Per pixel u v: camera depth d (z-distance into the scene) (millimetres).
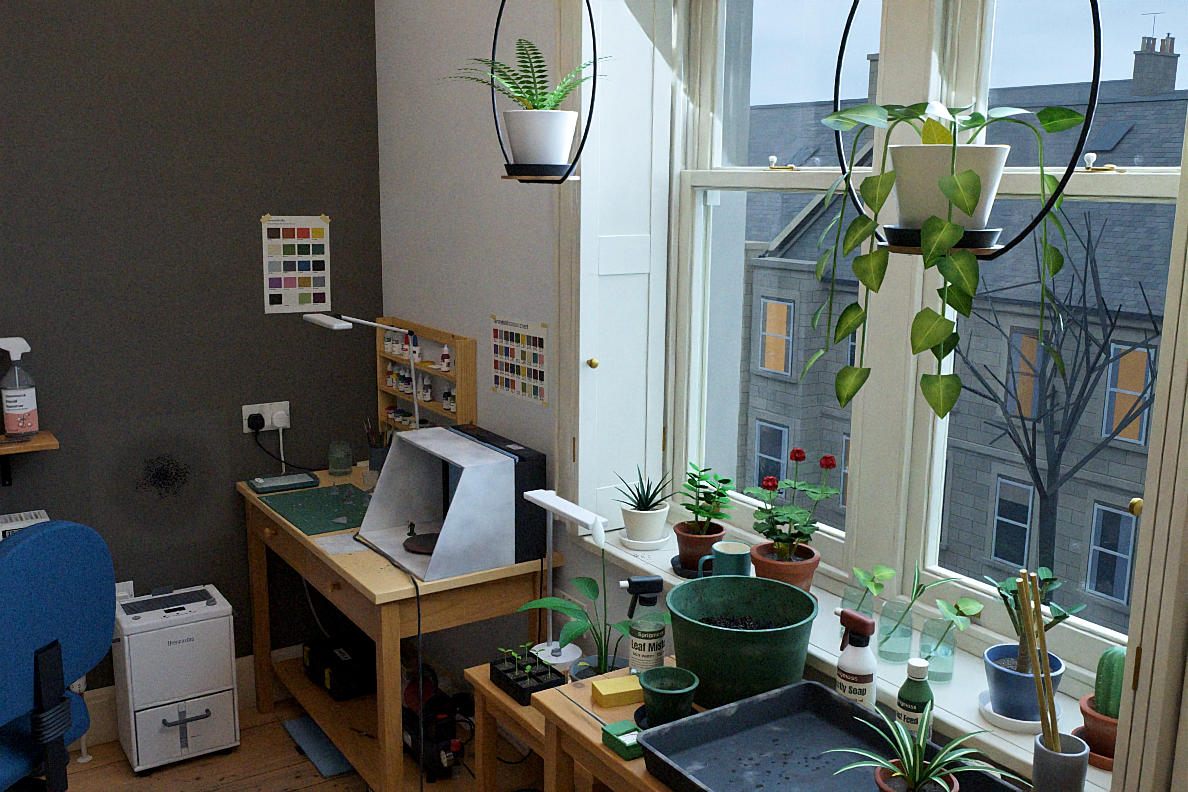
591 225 2561
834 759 1777
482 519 2705
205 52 3243
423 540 2880
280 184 3426
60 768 2467
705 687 1936
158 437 3358
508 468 2719
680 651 1970
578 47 2479
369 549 2877
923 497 2148
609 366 2663
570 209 2575
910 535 2185
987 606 2048
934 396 1337
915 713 1778
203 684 3255
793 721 1901
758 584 2115
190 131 3258
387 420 3564
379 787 2905
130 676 3138
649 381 2729
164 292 3297
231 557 3546
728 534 2629
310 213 3492
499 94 2888
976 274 1315
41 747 2479
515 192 2870
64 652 2463
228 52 3277
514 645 3133
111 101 3131
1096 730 1674
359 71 3498
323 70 3437
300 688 3456
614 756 1789
